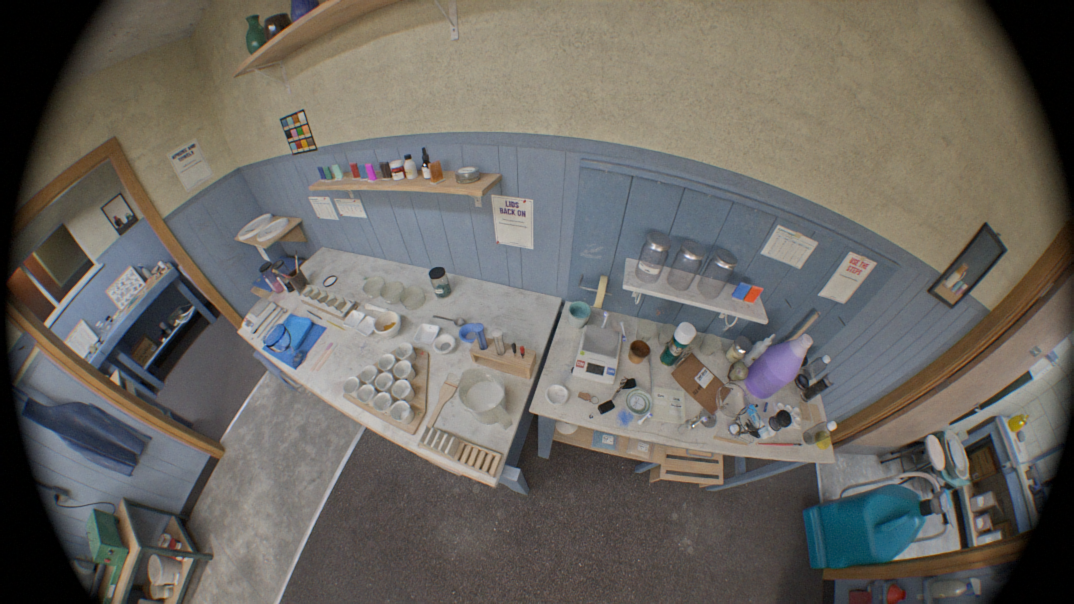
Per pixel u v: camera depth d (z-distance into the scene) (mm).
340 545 981
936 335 508
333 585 809
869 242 499
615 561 1057
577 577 1007
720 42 366
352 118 729
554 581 993
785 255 647
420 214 1000
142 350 1100
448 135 727
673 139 571
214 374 1560
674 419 763
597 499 1300
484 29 475
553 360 914
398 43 519
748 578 871
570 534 1169
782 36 295
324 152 866
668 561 1028
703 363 903
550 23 442
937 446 685
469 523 1190
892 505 545
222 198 1015
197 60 468
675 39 398
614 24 412
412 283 1163
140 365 1098
